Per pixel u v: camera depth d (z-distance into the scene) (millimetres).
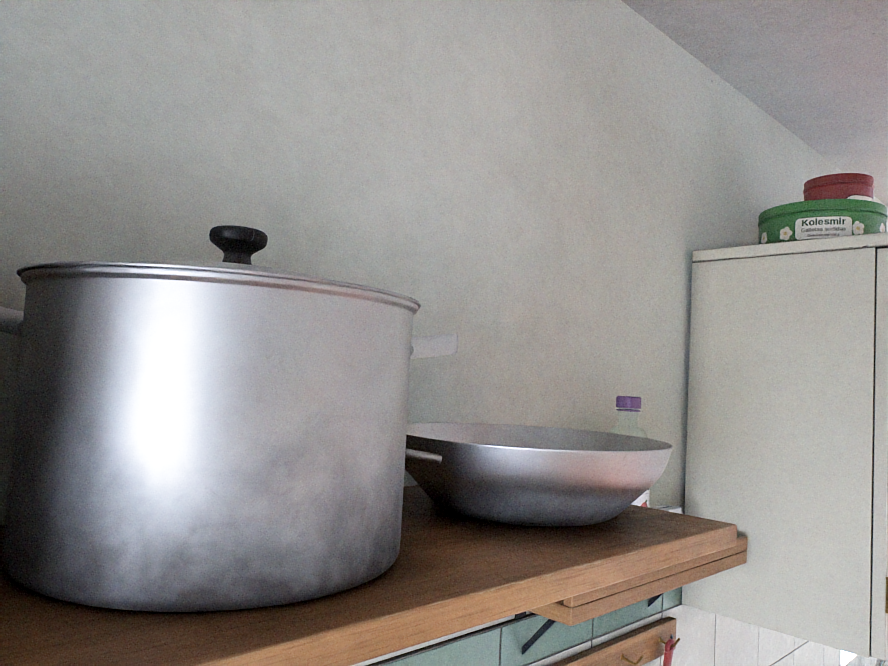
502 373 862
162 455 329
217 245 446
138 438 329
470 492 553
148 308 333
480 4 838
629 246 1072
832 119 1471
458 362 807
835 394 1019
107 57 539
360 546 379
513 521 562
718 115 1295
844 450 1004
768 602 1062
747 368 1113
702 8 1070
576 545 515
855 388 1000
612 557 487
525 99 897
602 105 1022
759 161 1427
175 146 576
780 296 1086
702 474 1153
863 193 1274
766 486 1078
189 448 330
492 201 851
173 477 329
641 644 1040
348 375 370
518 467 524
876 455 976
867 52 1179
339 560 366
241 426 337
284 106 648
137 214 554
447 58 799
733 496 1113
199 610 331
